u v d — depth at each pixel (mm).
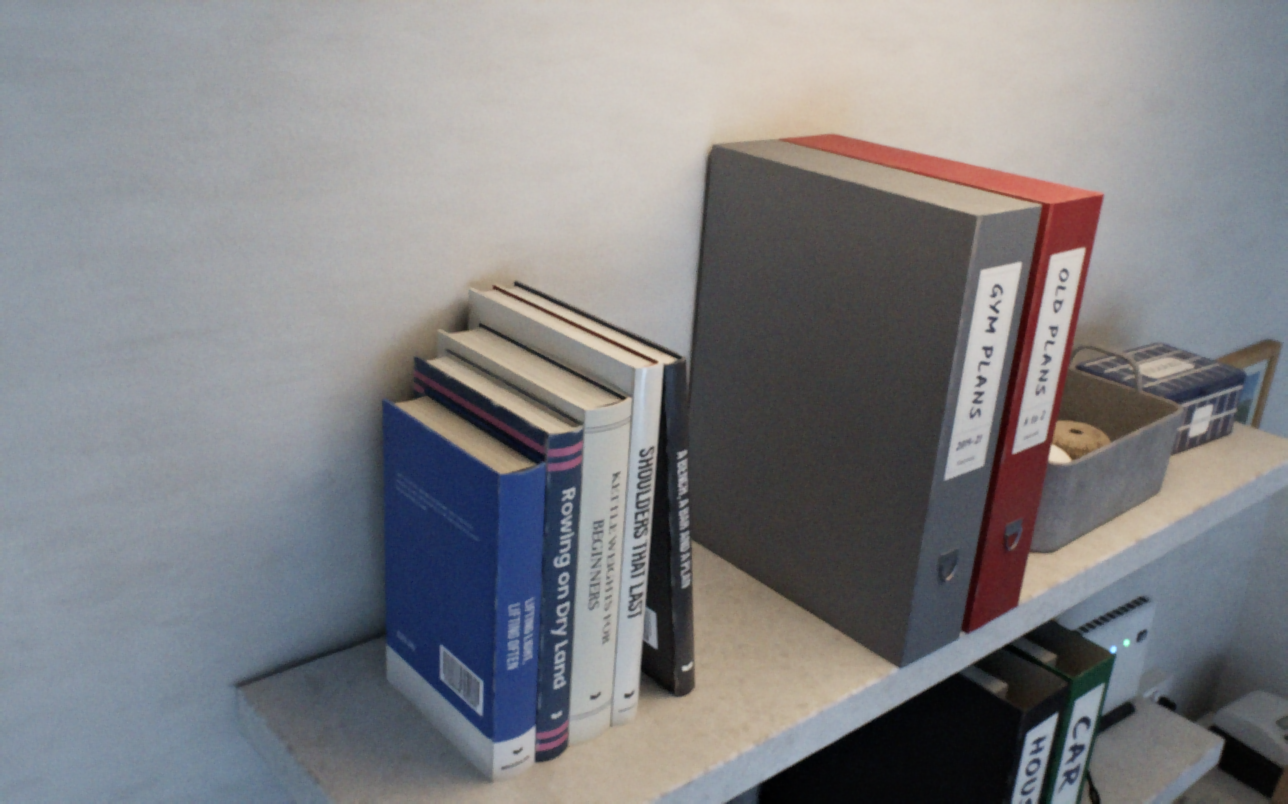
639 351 774
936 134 1194
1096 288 1515
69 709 783
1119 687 1591
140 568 784
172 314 743
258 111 738
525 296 881
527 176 886
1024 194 878
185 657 828
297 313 799
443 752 807
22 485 717
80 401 723
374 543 903
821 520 971
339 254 806
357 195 800
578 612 782
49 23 647
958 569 941
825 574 979
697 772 806
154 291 731
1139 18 1374
